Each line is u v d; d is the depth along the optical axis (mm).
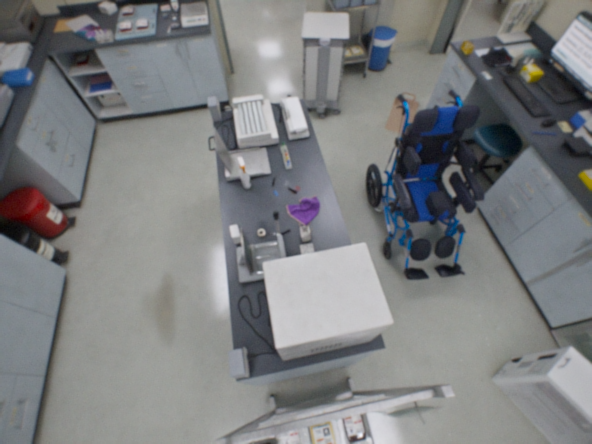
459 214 2776
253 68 3975
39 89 2542
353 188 2952
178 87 3236
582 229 1824
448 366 2144
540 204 2074
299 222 1732
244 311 1482
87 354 2237
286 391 2087
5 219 2768
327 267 1144
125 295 2458
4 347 1816
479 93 2586
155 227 2777
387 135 3305
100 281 2523
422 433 1951
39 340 2078
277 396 2073
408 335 2255
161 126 3455
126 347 2255
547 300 2157
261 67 3983
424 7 3696
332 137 3308
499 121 2957
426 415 1999
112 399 2086
